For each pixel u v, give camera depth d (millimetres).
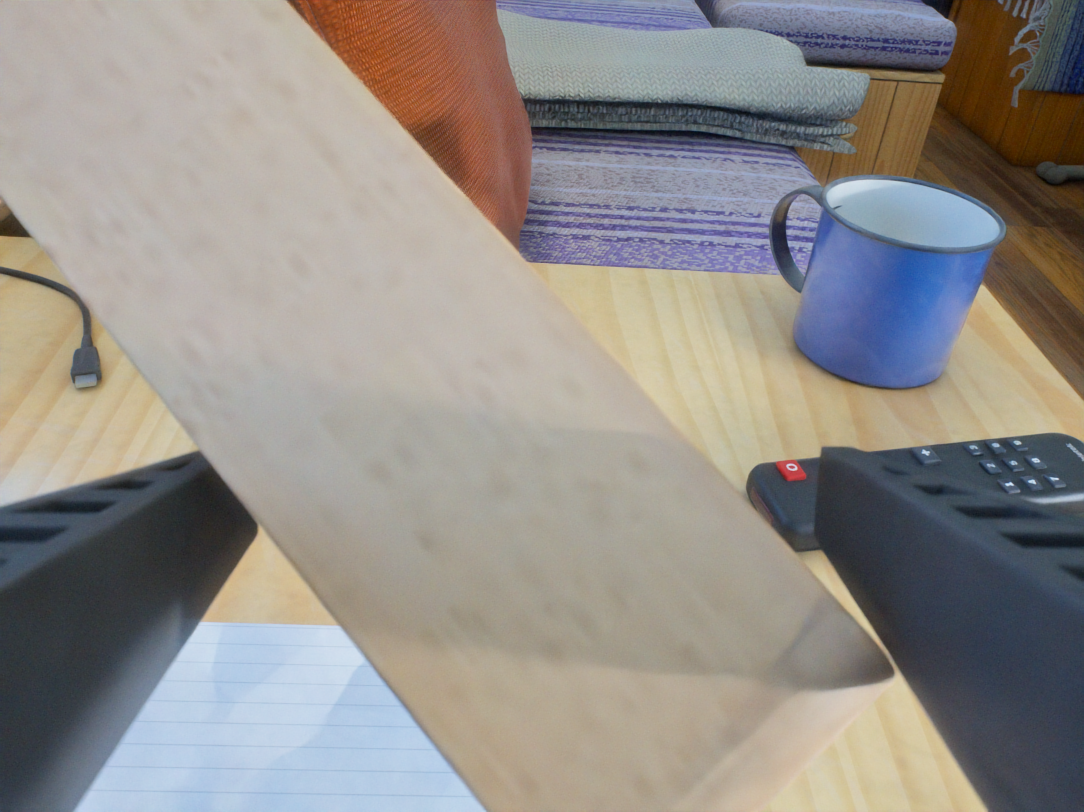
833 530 108
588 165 1043
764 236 920
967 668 74
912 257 405
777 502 352
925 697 82
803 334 464
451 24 637
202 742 268
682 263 858
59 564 68
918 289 413
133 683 80
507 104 754
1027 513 83
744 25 1788
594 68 1098
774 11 1789
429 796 259
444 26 619
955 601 76
